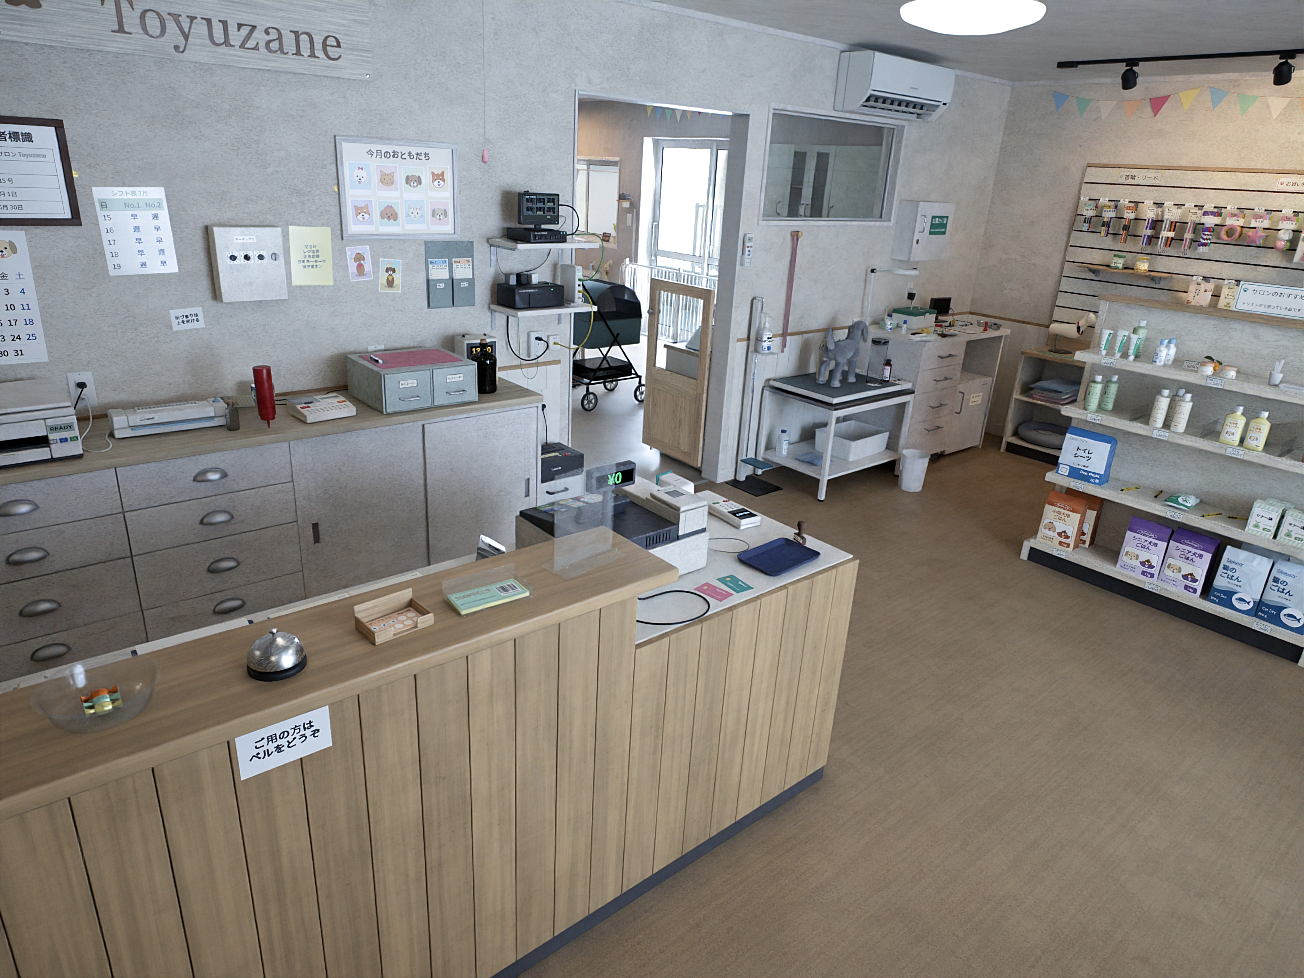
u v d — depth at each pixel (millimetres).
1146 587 3710
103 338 2707
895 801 2471
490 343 3413
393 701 1411
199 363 2915
